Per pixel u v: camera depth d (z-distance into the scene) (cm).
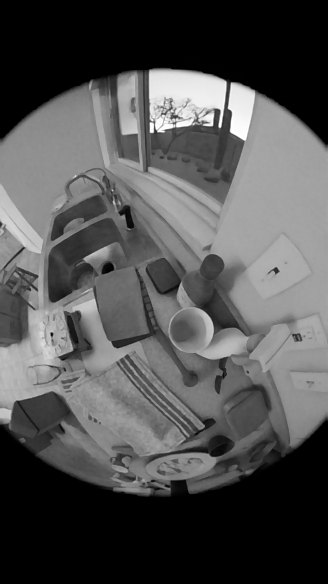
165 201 34.1
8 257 148.6
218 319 34.8
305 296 9.8
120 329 33.5
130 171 51.3
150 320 34.0
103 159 76.5
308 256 8.1
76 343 26.3
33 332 107.7
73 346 24.7
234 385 26.5
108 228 63.2
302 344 10.3
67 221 74.3
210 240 26.9
